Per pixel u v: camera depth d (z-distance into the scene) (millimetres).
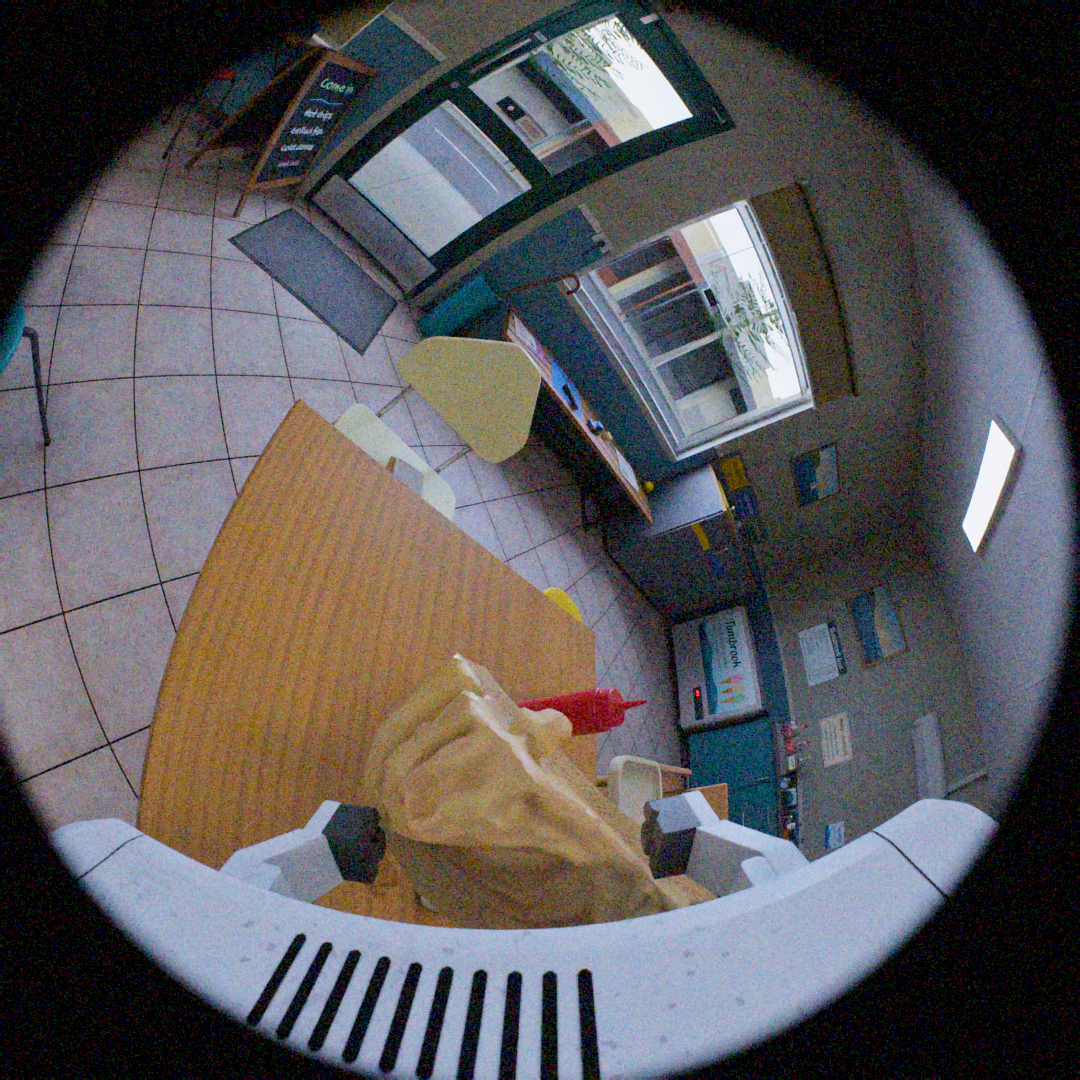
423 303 2148
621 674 2769
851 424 2487
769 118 974
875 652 2920
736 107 984
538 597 726
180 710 227
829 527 3475
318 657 359
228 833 211
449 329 2079
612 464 2535
